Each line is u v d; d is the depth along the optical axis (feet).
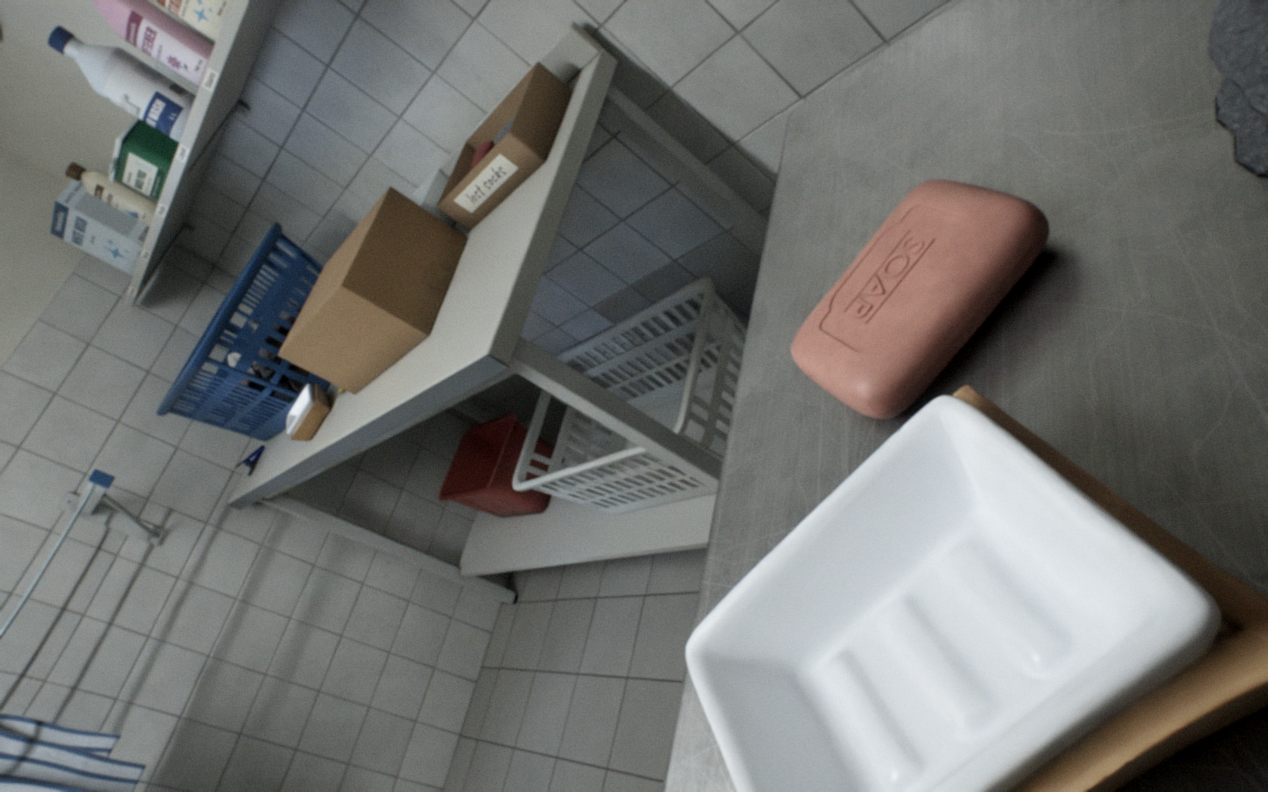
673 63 3.943
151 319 6.602
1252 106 0.607
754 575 0.736
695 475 3.775
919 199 0.921
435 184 4.585
